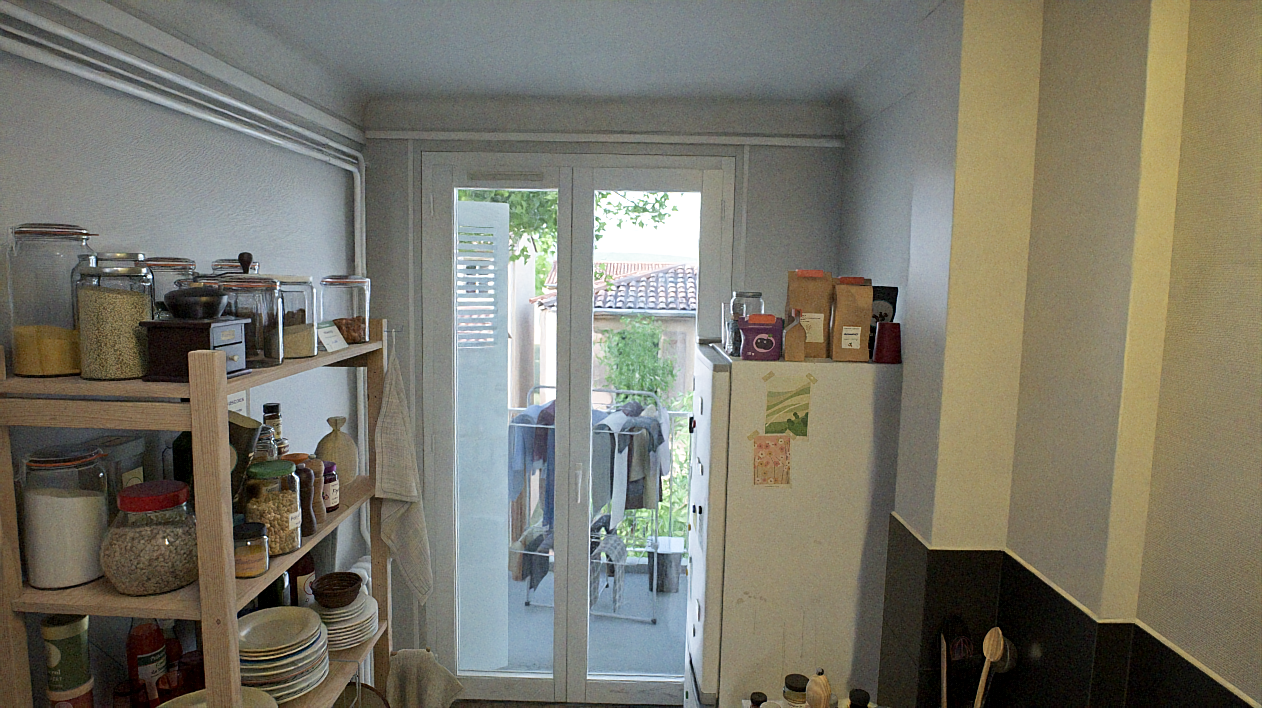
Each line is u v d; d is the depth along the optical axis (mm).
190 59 1687
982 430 1396
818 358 1955
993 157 1344
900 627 1542
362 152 2832
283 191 2199
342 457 1798
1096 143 1156
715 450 1876
